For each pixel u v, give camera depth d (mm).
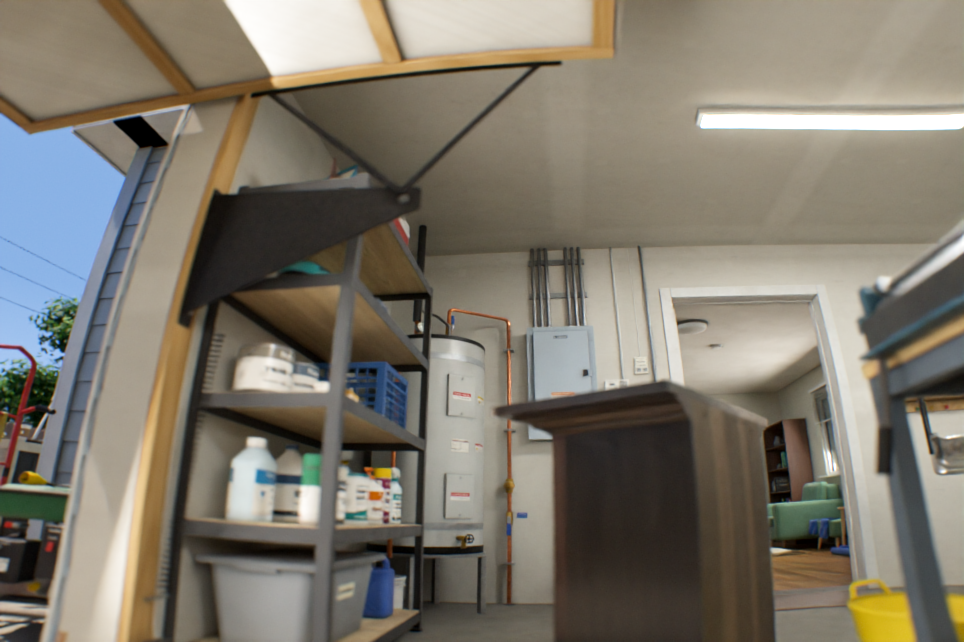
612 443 1381
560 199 3035
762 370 6529
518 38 1534
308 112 2324
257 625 1342
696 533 1169
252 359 1635
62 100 1709
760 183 2788
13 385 15149
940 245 897
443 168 2764
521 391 3293
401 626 1839
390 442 2399
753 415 1653
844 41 1814
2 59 1525
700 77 2068
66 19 1395
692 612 1108
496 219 3258
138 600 1175
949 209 2890
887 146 2389
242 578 1383
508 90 1573
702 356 5951
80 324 2679
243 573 1386
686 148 2541
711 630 1112
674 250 3525
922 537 950
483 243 3551
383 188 1528
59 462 2408
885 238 3277
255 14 1419
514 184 2900
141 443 1309
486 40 1545
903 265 3276
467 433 2731
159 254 1536
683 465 1243
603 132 2458
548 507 3013
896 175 2611
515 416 1510
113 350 1427
